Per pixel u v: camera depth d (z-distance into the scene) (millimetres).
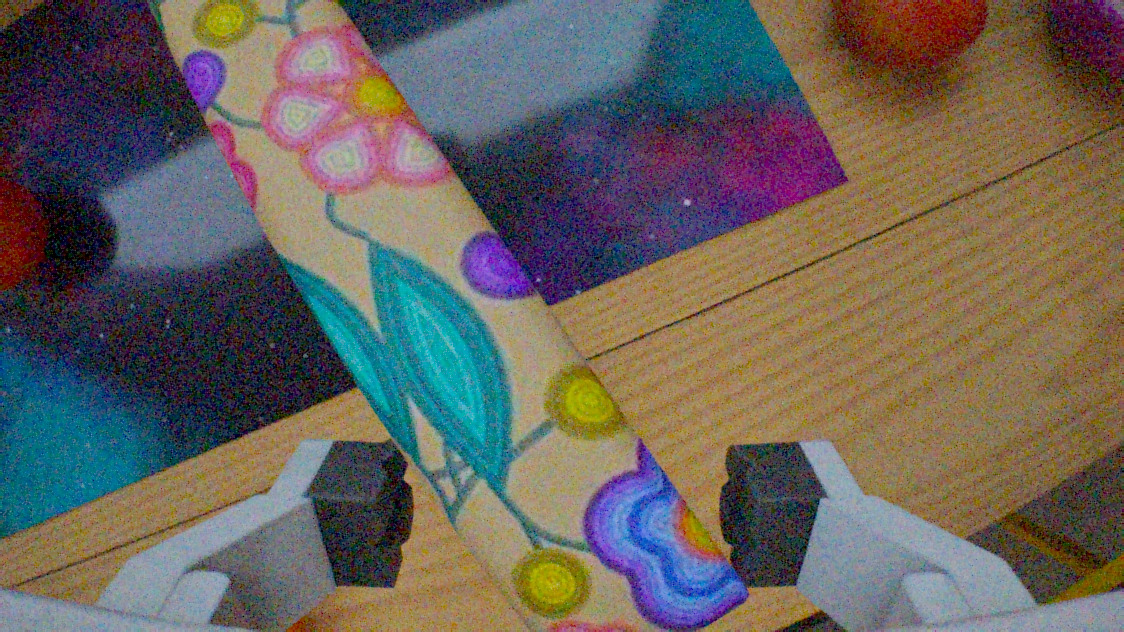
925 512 317
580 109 298
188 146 294
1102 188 310
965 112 305
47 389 298
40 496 301
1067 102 306
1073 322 313
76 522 304
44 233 273
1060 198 309
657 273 305
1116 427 318
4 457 299
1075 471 319
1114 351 315
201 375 300
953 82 304
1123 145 309
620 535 80
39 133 290
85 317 297
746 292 310
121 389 299
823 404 311
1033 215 309
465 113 297
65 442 300
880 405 312
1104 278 312
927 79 303
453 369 83
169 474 304
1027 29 303
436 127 297
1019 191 308
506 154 298
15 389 297
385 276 84
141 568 65
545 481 81
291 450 305
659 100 299
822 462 91
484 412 82
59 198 293
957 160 306
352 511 84
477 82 296
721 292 307
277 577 78
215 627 51
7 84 287
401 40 294
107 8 287
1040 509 1179
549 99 298
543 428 82
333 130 87
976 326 311
